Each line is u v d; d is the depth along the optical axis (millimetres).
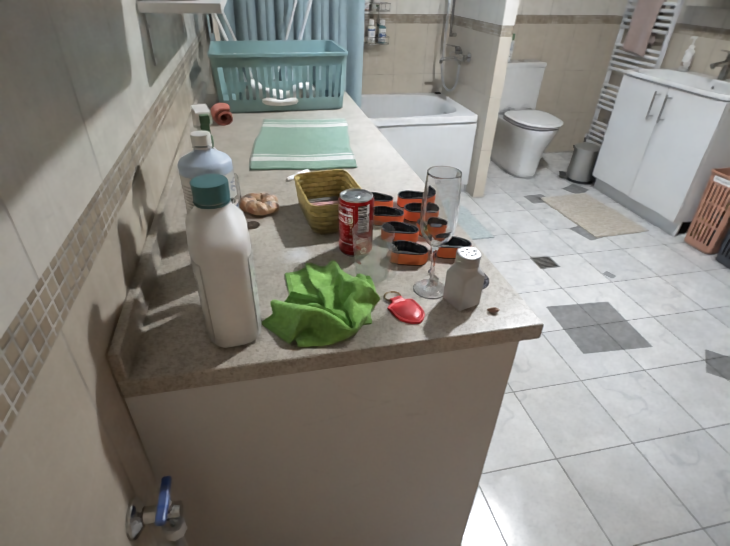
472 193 3329
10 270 390
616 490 1450
